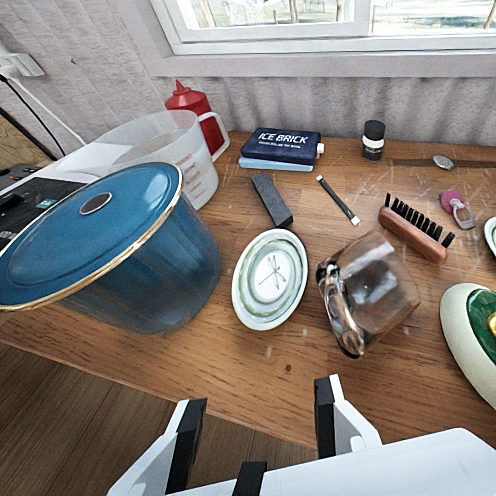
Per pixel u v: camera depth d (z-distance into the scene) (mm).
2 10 472
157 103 565
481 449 73
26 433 478
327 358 182
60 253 126
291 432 151
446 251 231
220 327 204
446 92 393
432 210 307
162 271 165
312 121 492
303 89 459
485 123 434
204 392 170
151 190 169
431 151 428
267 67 424
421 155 419
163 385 174
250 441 454
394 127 469
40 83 585
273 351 188
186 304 195
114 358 189
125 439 464
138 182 175
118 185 172
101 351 194
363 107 458
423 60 363
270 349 189
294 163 375
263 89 472
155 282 162
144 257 150
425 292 220
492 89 376
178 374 179
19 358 586
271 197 321
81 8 444
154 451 79
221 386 172
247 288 226
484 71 356
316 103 461
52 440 468
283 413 159
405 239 262
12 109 695
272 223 302
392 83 419
